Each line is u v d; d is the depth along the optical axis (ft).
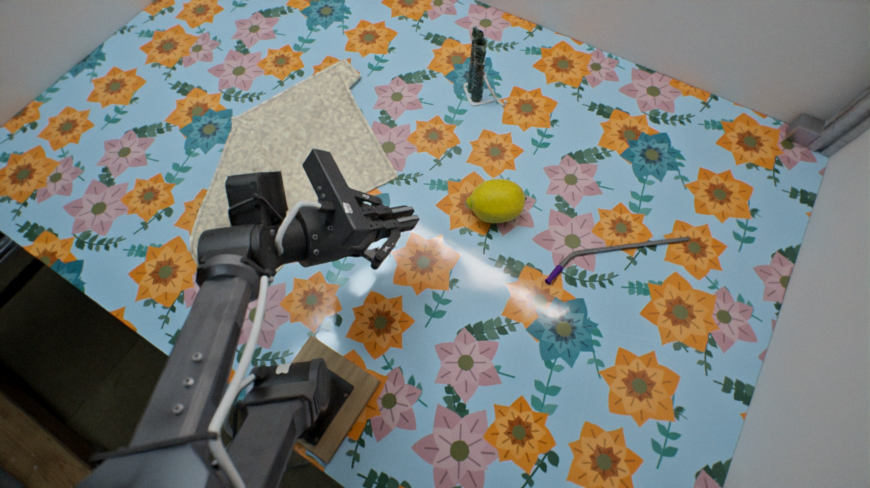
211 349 1.065
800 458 1.613
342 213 1.548
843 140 2.470
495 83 2.889
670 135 2.689
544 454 2.009
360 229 1.528
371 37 3.085
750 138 2.665
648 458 1.992
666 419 2.054
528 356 2.185
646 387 2.113
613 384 2.122
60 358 5.138
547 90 2.854
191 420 0.929
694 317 2.241
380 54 3.019
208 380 1.009
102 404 4.920
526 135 2.717
